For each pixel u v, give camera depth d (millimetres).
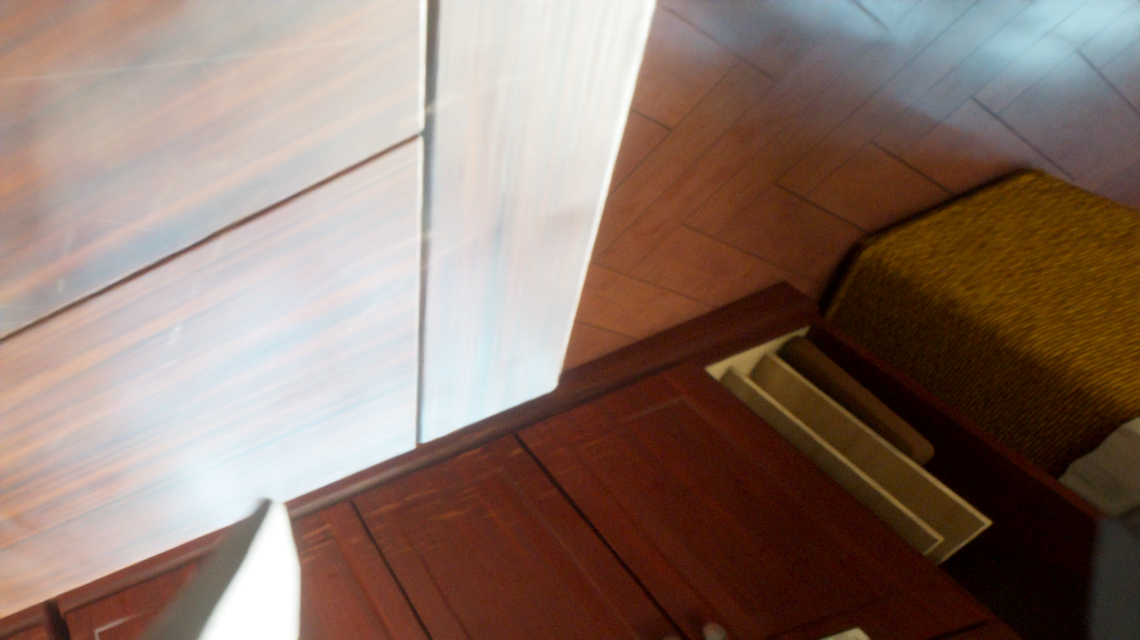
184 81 188
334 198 225
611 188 1285
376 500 1672
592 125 224
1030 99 1333
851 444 1457
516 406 1671
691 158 1271
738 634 1270
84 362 255
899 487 1394
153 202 213
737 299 1602
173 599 1743
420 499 1633
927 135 1348
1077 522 1202
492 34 195
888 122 1303
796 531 1315
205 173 209
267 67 189
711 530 1370
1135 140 1479
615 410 1567
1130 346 1225
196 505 338
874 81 1228
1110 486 1252
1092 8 1207
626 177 1273
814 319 1525
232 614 78
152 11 173
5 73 177
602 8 196
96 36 175
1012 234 1398
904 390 1394
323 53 190
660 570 1366
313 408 301
